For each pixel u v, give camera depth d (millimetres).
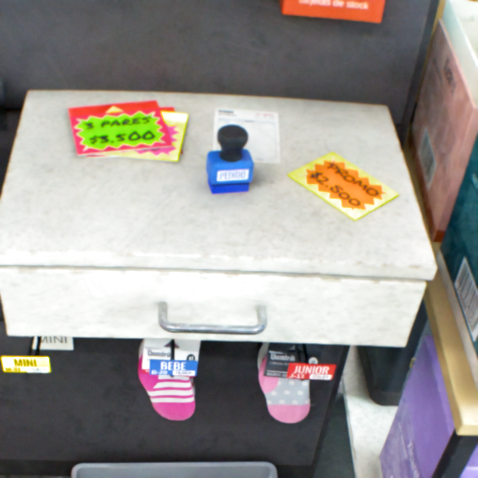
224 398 1454
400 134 1031
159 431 1527
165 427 1517
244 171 841
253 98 982
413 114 1216
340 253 820
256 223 839
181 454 1585
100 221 827
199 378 1410
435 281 1027
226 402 1463
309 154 918
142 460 1599
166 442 1554
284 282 828
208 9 891
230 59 944
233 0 882
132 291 835
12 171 870
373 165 914
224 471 1590
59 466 1615
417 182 1150
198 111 957
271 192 871
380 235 841
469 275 939
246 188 863
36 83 962
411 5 882
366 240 834
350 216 853
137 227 825
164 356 1159
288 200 865
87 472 1570
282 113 966
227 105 969
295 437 1548
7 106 986
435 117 1066
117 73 956
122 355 1361
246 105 971
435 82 1066
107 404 1462
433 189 1071
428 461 1227
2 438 1536
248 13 895
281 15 897
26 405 1460
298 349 1144
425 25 905
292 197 868
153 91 977
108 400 1453
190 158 899
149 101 956
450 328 980
